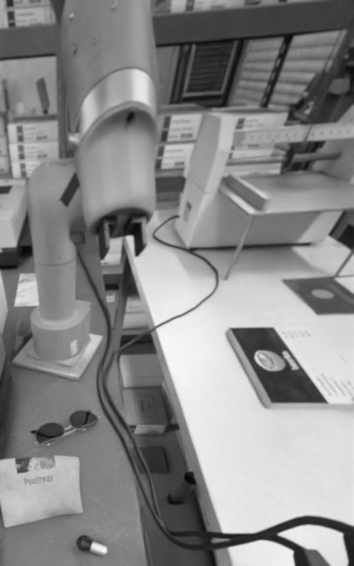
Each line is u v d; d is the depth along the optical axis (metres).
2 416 0.458
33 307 0.750
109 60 0.196
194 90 4.717
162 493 1.197
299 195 0.712
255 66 3.763
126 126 0.214
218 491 0.408
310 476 0.415
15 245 0.838
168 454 1.313
